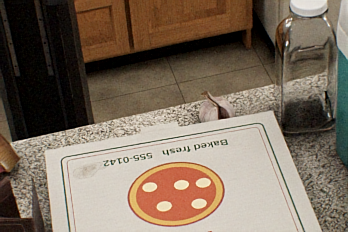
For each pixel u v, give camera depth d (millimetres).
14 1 1846
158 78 3028
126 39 2910
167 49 3099
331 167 1372
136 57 3087
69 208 1281
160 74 3044
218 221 1244
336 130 1367
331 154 1393
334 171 1365
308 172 1367
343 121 1324
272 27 2953
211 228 1235
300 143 1416
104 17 2842
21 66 1956
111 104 2941
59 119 2052
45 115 2046
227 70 3037
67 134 1468
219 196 1280
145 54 3088
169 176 1317
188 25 2940
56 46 1916
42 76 1972
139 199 1285
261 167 1319
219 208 1263
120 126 1475
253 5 3131
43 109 2035
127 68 3081
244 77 3003
